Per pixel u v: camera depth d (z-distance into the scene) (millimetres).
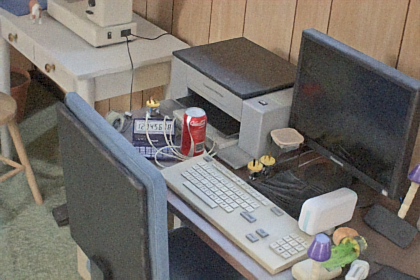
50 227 2870
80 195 1750
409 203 1706
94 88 2448
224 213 1716
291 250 1602
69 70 2391
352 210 1731
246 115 1933
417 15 1896
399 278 1564
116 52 2532
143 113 2143
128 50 2509
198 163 1877
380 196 1862
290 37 2309
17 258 2689
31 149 3359
